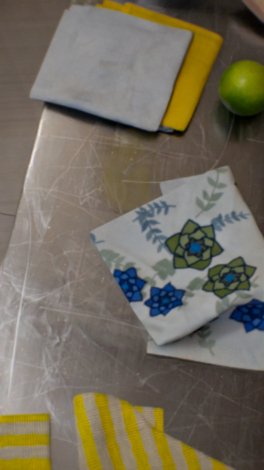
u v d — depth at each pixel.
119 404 0.754
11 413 0.756
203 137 0.885
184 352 0.784
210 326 0.799
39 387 0.767
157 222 0.839
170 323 0.776
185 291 0.799
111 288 0.811
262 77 0.857
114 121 0.887
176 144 0.880
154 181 0.861
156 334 0.774
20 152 1.845
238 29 0.946
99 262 0.821
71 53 0.908
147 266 0.820
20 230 0.829
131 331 0.795
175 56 0.904
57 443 0.748
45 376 0.772
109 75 0.893
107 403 0.752
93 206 0.845
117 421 0.750
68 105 0.881
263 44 0.940
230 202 0.843
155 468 0.736
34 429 0.747
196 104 0.895
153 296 0.806
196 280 0.805
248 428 0.764
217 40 0.930
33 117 1.883
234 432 0.762
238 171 0.872
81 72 0.894
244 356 0.788
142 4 0.952
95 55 0.904
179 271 0.817
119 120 0.877
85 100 0.878
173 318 0.779
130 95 0.885
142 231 0.834
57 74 0.896
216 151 0.880
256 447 0.757
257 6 0.924
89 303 0.803
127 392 0.771
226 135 0.888
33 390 0.766
